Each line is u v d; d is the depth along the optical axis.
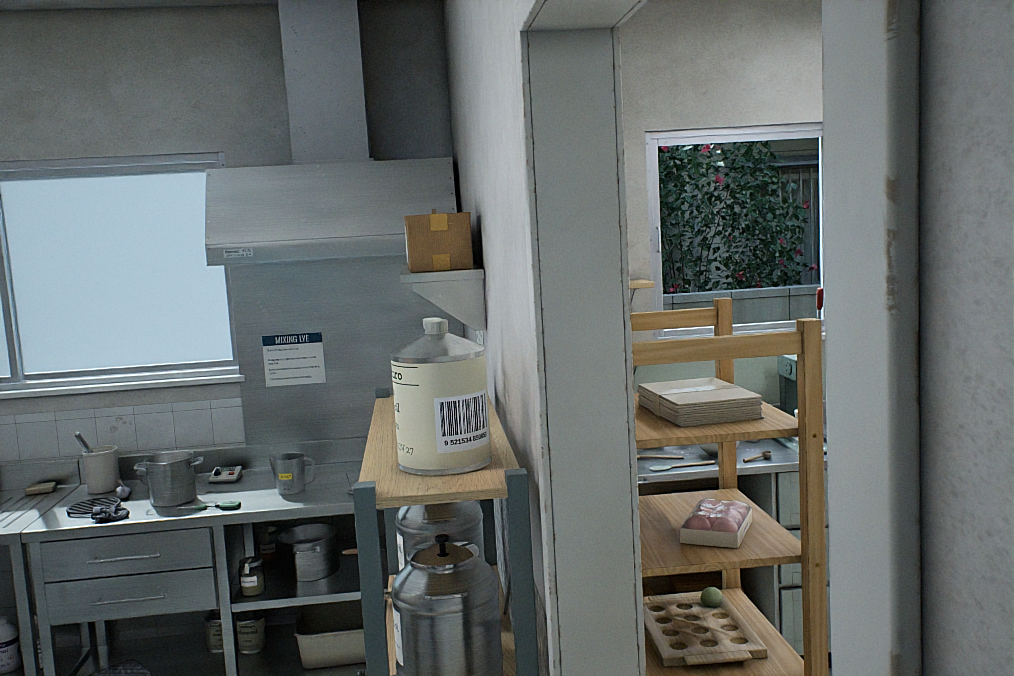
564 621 1.420
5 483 3.752
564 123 1.331
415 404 1.584
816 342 1.653
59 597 3.251
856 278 0.355
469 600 1.676
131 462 3.791
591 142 1.338
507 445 1.778
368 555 1.494
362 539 1.490
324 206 3.326
